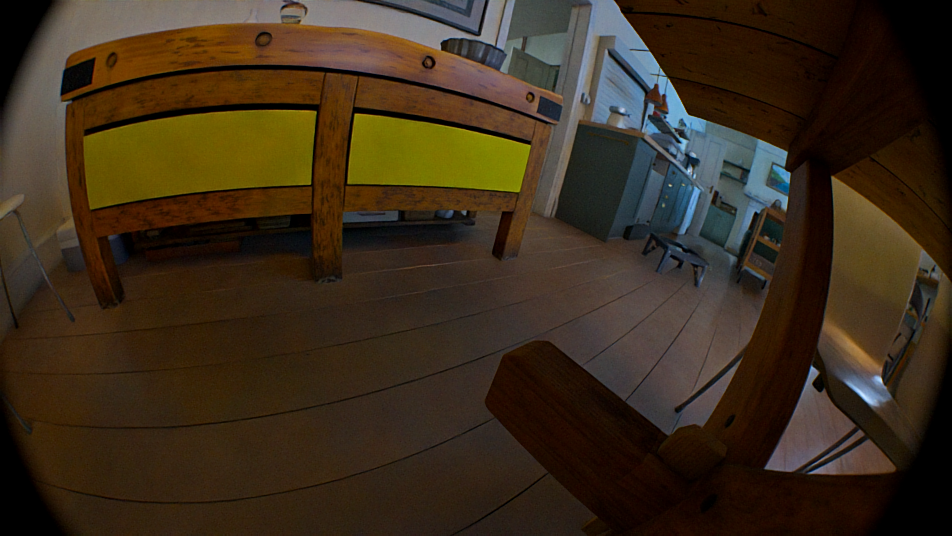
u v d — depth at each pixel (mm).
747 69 156
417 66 672
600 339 870
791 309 123
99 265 314
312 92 569
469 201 1036
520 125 996
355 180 753
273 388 461
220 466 265
